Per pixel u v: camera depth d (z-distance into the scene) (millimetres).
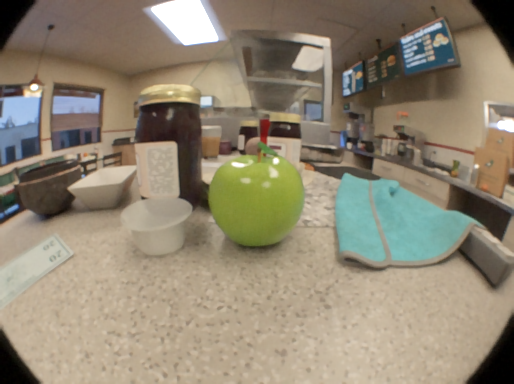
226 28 1900
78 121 2038
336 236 158
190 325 68
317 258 127
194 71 3261
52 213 134
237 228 119
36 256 64
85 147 2382
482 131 573
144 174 154
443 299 56
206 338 63
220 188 120
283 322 74
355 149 2763
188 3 1174
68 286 61
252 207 111
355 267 113
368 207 212
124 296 75
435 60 706
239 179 114
